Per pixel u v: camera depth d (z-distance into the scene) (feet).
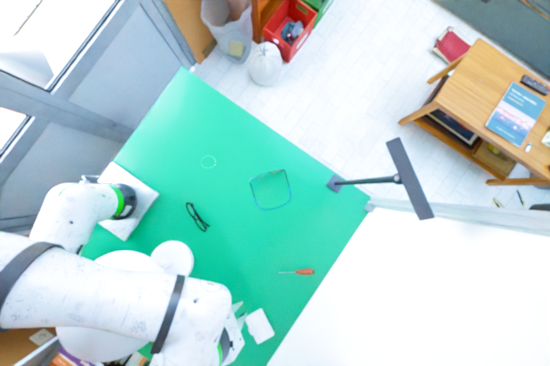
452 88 4.098
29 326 0.974
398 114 5.475
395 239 2.087
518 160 4.228
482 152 4.984
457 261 1.423
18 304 0.920
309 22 4.880
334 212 2.874
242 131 2.910
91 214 2.164
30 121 3.162
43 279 0.978
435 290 1.433
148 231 2.858
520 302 1.032
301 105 5.477
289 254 2.852
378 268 2.046
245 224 2.865
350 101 5.483
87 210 2.116
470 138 4.928
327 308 2.378
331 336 2.048
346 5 5.572
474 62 4.117
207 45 5.274
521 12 4.693
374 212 2.755
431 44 5.541
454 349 1.148
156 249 2.779
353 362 1.655
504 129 4.016
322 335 2.174
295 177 2.889
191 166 2.891
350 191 2.884
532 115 4.025
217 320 1.219
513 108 4.031
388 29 5.552
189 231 2.860
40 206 4.223
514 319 1.014
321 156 5.431
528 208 5.398
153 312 1.100
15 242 1.023
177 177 2.885
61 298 0.989
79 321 1.025
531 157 4.055
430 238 1.729
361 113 5.473
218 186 2.882
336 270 2.702
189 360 1.147
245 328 2.817
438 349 1.212
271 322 2.821
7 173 3.310
